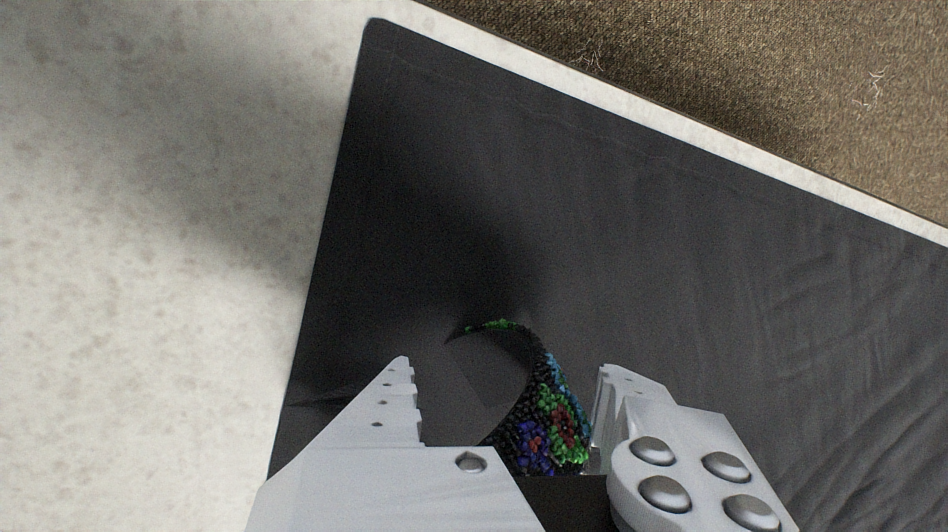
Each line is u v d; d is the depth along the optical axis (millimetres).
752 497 58
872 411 247
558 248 167
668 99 1039
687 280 190
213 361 137
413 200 147
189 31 121
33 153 115
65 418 127
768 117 1142
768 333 210
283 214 136
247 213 133
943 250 243
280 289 140
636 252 179
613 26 965
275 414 145
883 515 267
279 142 133
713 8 1037
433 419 162
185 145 125
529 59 153
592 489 71
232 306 136
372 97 138
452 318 158
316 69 133
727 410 210
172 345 133
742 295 201
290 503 55
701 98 1068
